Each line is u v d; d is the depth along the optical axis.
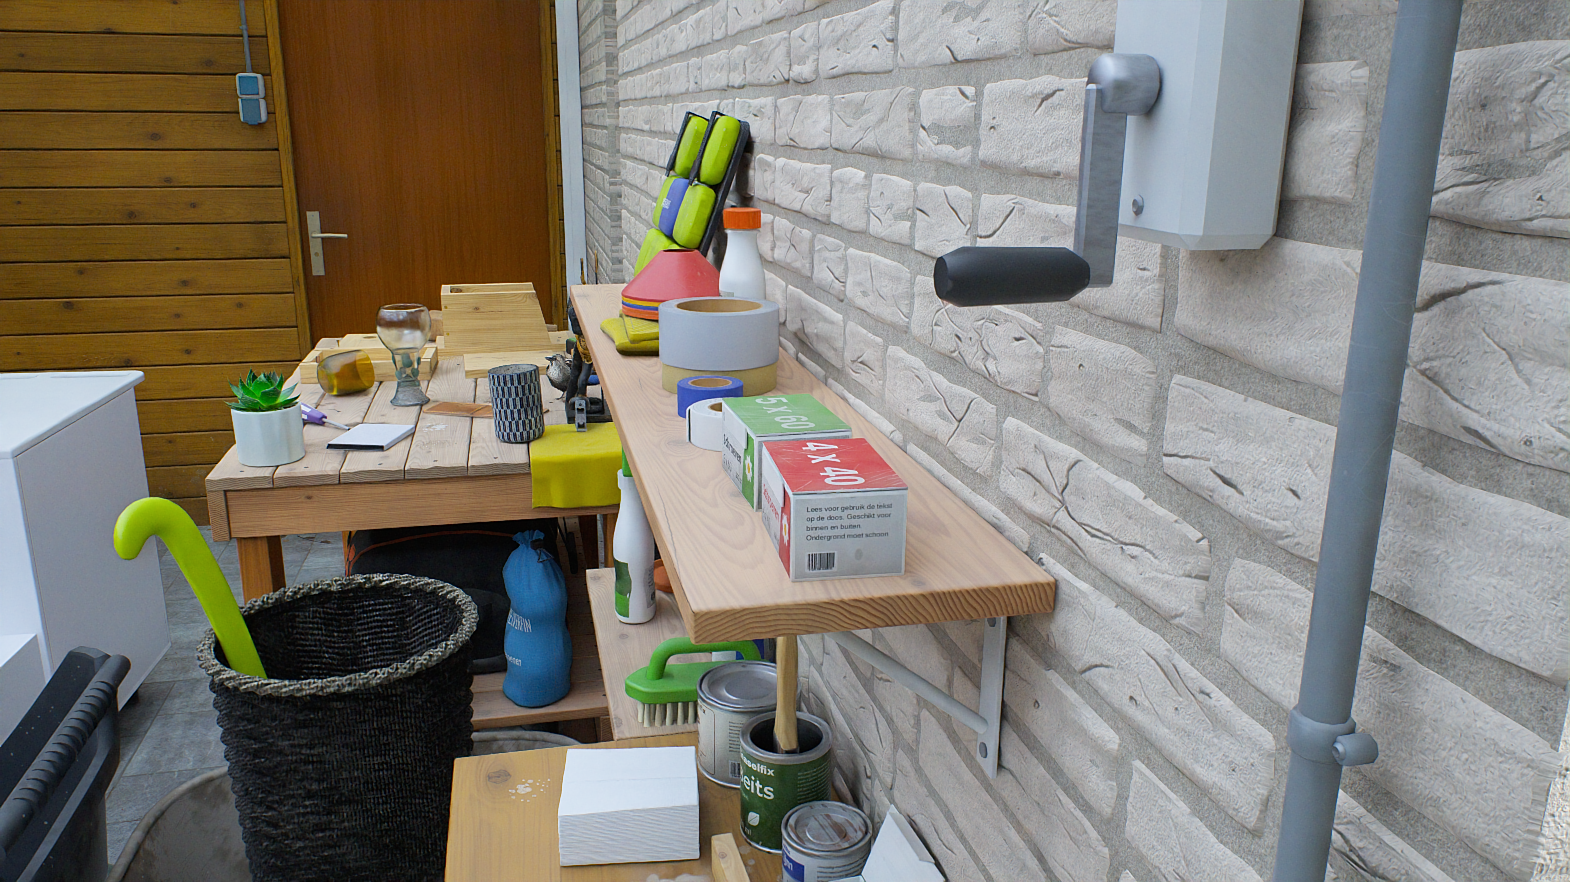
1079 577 0.598
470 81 4.259
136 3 3.923
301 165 4.207
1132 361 0.531
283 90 4.087
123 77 3.973
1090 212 0.433
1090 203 0.432
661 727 1.201
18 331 4.109
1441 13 0.314
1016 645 0.673
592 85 3.733
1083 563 0.593
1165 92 0.418
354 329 4.399
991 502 0.706
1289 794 0.388
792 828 0.931
